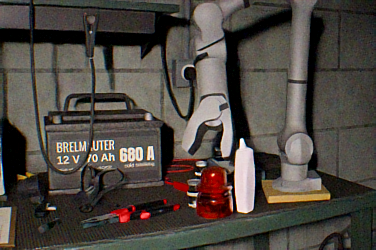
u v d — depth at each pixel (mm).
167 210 911
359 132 1892
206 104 962
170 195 1042
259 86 1609
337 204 1066
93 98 1020
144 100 1361
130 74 1334
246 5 1060
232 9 1046
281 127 1665
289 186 1063
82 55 1245
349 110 1859
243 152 946
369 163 1928
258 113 1607
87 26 1009
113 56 1302
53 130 969
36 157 1161
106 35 1288
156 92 1385
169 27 1409
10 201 887
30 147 1151
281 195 1033
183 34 1423
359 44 1889
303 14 1085
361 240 1139
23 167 1137
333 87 1809
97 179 983
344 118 1844
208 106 962
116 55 1307
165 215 904
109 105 1294
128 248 770
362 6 1897
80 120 1054
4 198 884
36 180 888
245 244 1571
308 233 1738
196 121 948
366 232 1149
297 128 1082
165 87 1403
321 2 1771
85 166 944
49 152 965
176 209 932
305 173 1094
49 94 1187
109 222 824
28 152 1147
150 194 1039
